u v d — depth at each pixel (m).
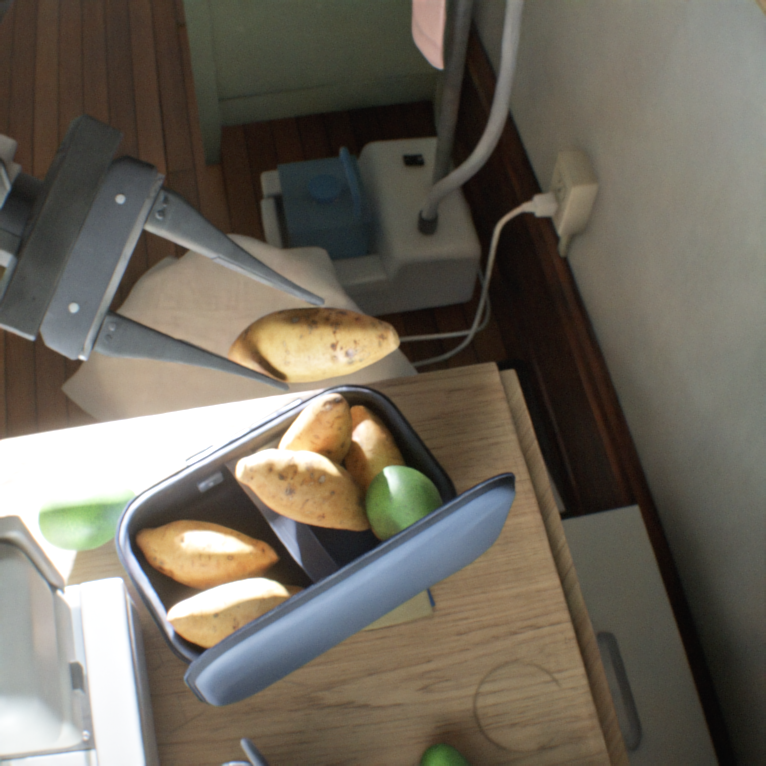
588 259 1.514
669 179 1.186
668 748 1.133
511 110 1.762
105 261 0.591
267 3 1.712
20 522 0.546
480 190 1.990
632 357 1.403
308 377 0.650
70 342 0.588
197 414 0.901
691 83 1.080
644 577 1.241
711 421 1.182
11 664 0.499
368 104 1.979
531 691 0.787
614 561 1.251
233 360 0.675
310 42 1.813
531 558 0.843
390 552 0.621
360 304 1.765
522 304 1.834
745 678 1.171
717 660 1.249
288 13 1.742
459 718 0.774
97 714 0.683
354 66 1.889
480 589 0.829
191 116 2.105
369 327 0.643
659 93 1.166
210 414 0.901
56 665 0.558
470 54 1.895
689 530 1.291
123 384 1.230
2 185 0.556
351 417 0.805
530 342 1.823
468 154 2.034
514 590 0.829
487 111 1.838
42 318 0.527
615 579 1.239
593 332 1.539
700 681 1.287
